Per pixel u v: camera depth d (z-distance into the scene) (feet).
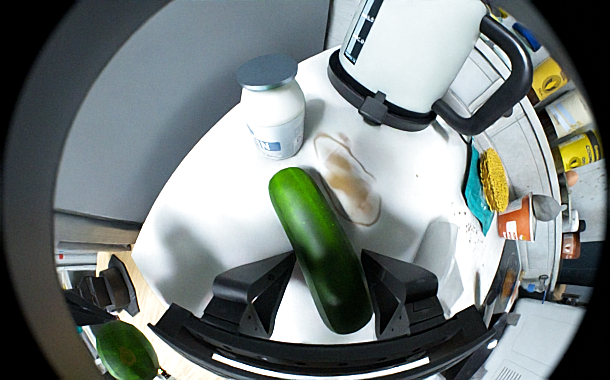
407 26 0.197
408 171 0.584
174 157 0.718
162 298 0.465
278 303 0.331
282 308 0.493
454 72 0.265
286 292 0.504
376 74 0.439
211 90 0.620
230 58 0.537
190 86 0.498
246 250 0.524
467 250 0.532
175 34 0.220
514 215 0.381
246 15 0.349
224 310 0.197
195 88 0.530
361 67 0.458
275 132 0.390
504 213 0.488
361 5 0.236
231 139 0.587
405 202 0.563
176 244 0.515
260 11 0.365
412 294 0.182
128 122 0.328
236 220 0.539
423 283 0.186
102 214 0.363
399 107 0.520
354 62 0.463
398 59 0.330
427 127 0.631
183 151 0.755
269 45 0.624
